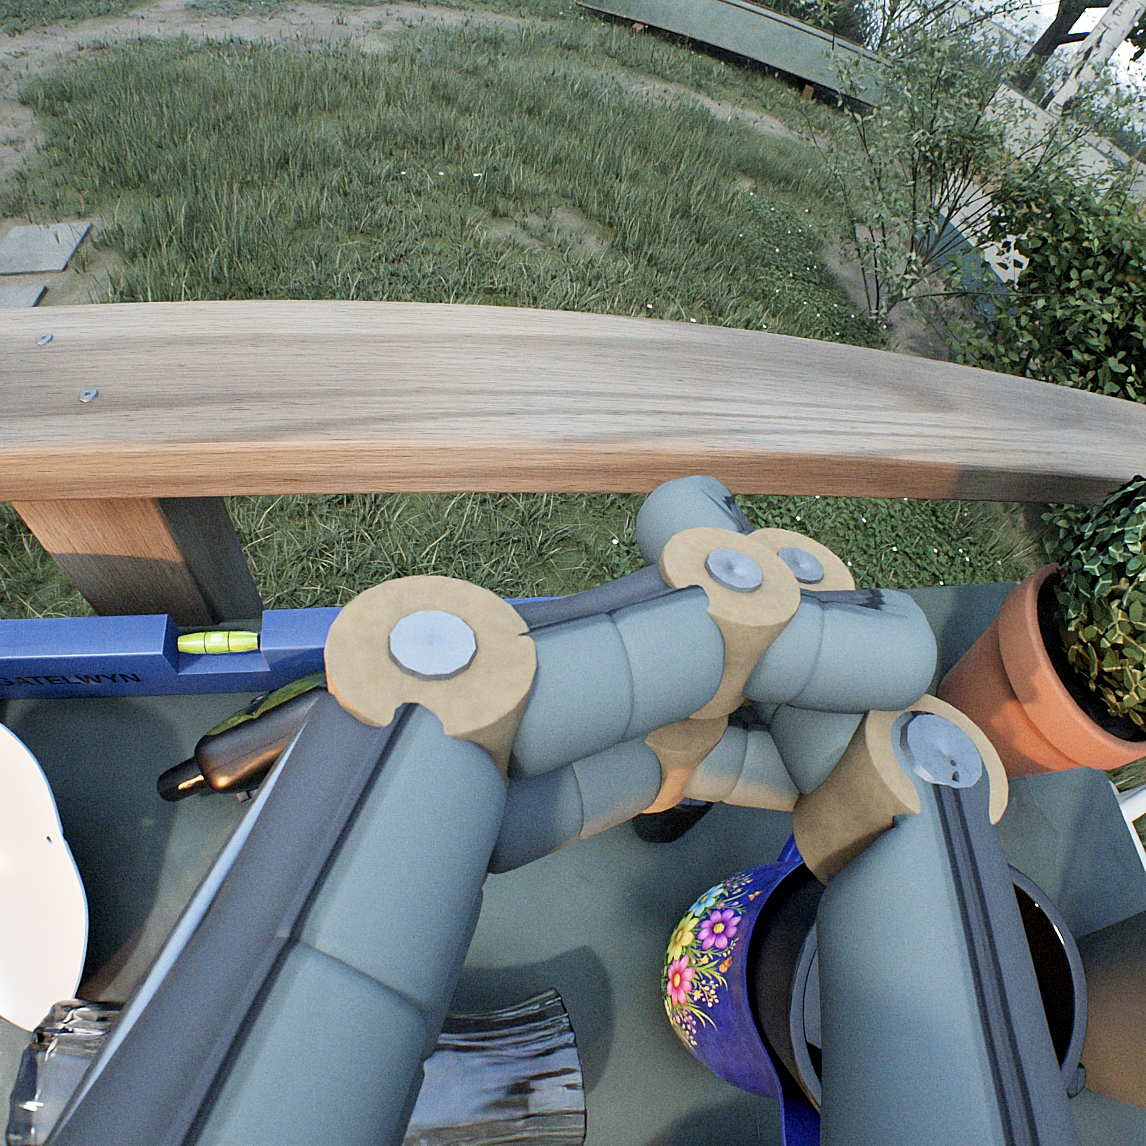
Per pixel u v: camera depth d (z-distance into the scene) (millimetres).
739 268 3184
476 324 276
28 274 2129
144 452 205
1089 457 359
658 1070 261
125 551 262
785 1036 132
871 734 58
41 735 271
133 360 221
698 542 61
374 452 232
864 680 58
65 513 232
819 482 302
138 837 262
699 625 53
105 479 210
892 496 325
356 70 3646
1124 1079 247
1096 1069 266
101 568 268
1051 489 353
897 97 8322
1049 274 2367
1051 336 2582
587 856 314
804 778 64
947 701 401
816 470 293
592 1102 247
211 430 212
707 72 5649
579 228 3135
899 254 2465
